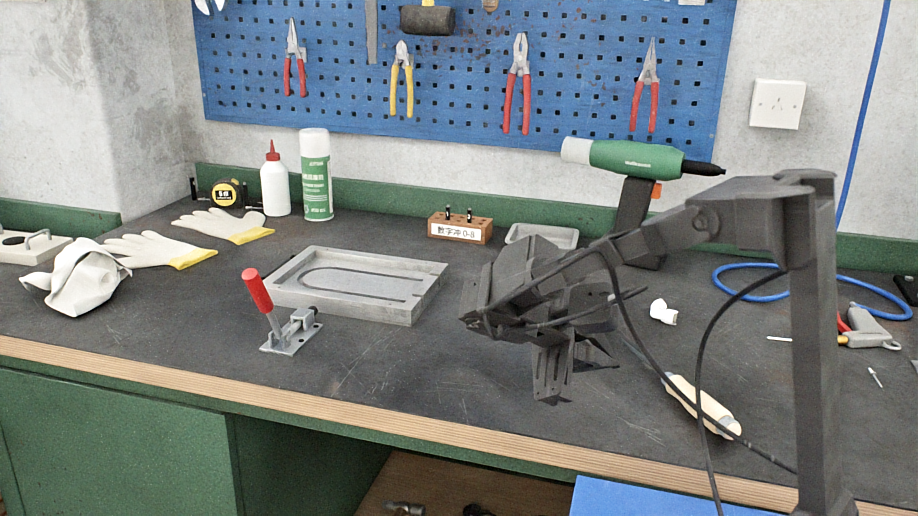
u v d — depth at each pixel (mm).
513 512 1653
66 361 1069
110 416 1131
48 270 1304
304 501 1366
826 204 500
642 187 1338
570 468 885
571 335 778
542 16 1394
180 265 1319
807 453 534
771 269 1390
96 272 1176
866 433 903
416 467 1792
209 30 1605
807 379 519
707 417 646
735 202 489
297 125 1631
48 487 1245
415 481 1744
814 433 526
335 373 1004
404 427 934
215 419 1068
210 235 1487
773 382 1009
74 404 1145
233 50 1607
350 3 1492
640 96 1358
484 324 740
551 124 1468
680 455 853
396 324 1142
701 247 1468
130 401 1106
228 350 1055
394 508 1635
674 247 528
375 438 1001
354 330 1121
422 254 1418
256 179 1708
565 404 946
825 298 508
